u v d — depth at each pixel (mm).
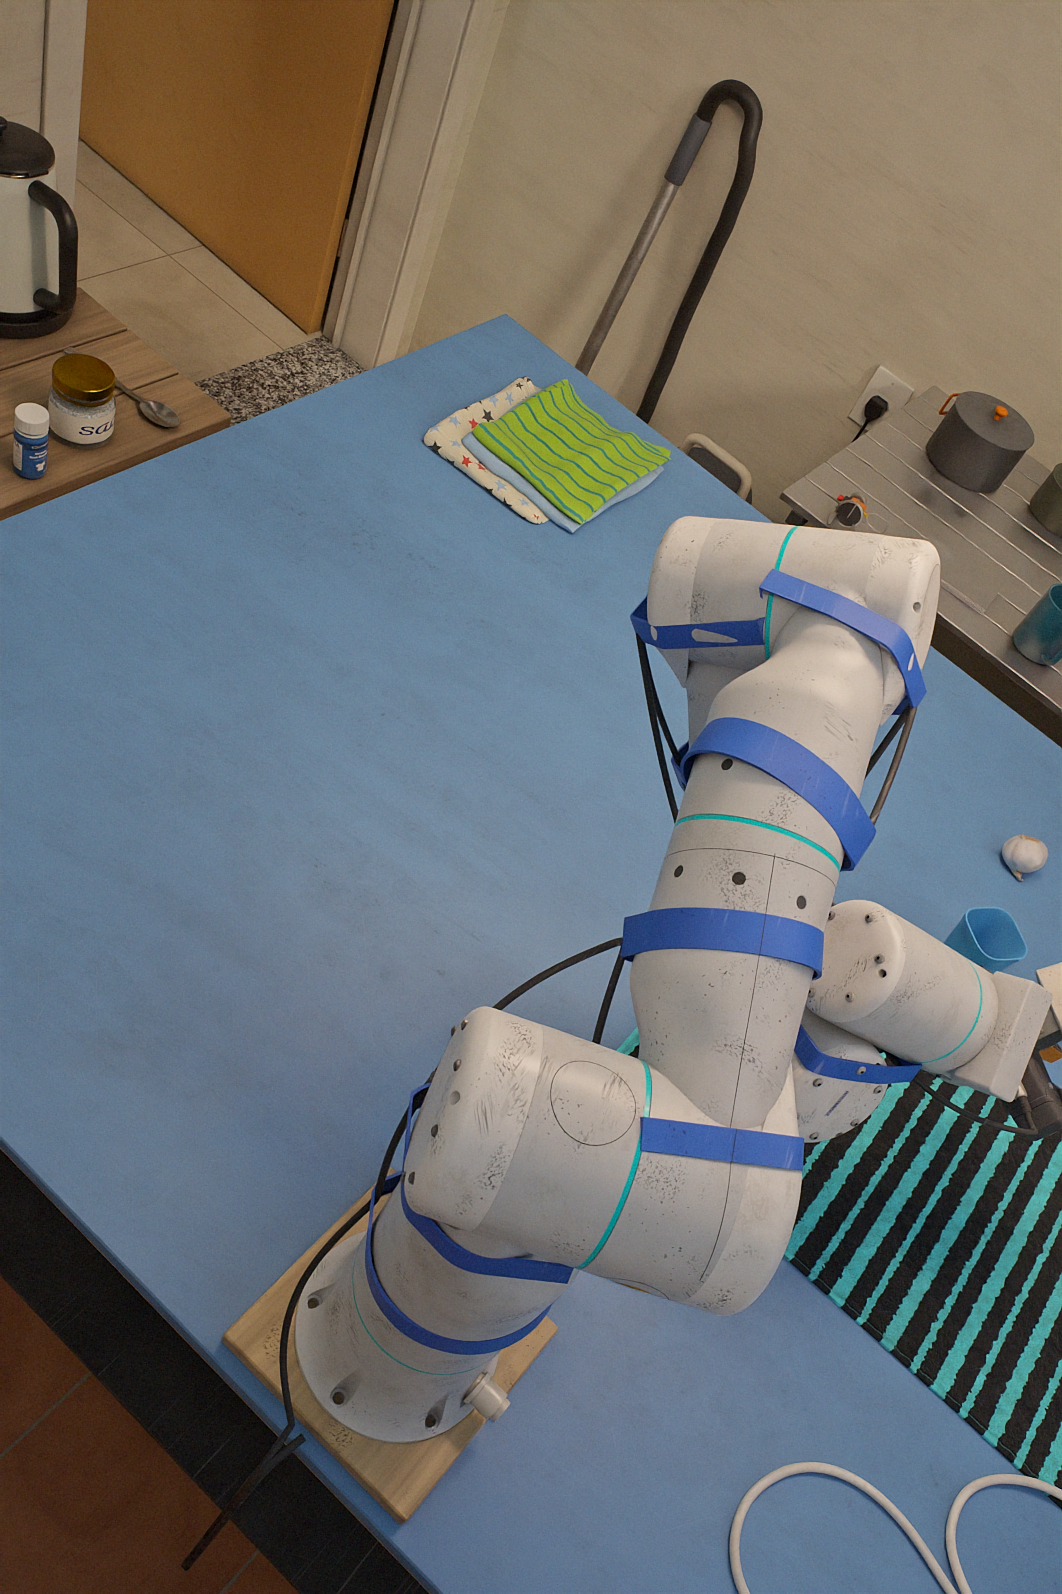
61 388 1606
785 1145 711
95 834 1206
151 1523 1584
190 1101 1087
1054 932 1542
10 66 1808
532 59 2574
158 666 1345
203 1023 1131
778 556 853
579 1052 718
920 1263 1215
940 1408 1141
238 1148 1077
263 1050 1134
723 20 2318
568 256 2746
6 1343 1648
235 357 2946
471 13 2468
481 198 2804
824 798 772
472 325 2987
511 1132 678
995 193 2193
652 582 883
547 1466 1008
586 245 2708
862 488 2103
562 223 2716
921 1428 1125
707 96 2368
